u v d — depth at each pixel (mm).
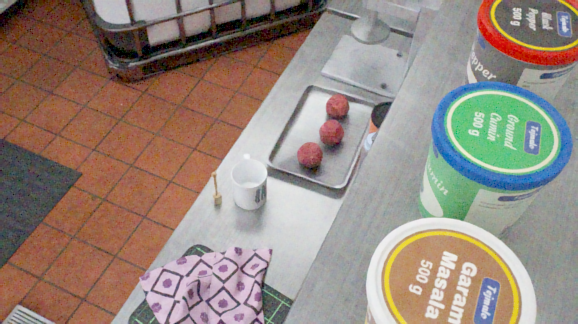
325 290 558
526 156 497
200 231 1315
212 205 1358
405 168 649
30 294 2184
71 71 2920
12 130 2678
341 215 610
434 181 548
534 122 521
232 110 2769
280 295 1218
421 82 733
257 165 1332
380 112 1374
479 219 538
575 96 720
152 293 1216
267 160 1410
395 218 609
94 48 3027
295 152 1453
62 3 3252
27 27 3123
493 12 616
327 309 546
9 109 2757
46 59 2972
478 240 446
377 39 1520
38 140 2643
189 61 2975
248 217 1339
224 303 1203
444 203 549
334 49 1677
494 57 608
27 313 2136
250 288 1209
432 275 427
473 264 433
